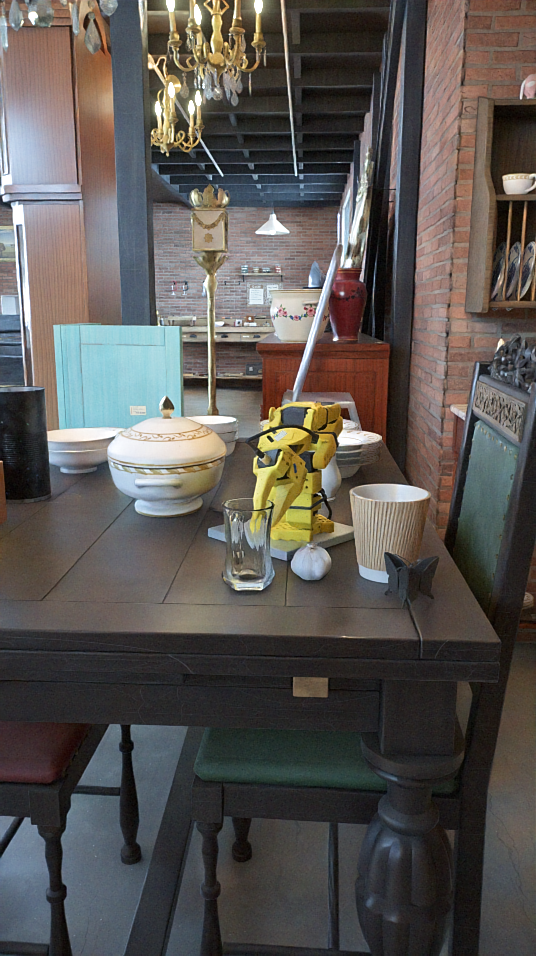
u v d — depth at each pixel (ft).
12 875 4.918
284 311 9.663
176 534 3.874
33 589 3.108
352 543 3.733
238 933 4.466
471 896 3.500
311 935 4.453
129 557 3.512
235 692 2.985
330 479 4.465
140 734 6.544
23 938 4.429
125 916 4.588
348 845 5.198
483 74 7.120
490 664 2.654
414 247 9.792
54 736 3.672
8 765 3.481
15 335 15.068
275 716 3.000
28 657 2.741
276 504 3.235
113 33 7.796
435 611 2.890
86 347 7.249
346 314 10.150
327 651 2.674
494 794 5.752
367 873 3.082
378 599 3.011
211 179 27.375
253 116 19.208
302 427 3.238
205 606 2.931
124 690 3.009
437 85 8.378
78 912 4.618
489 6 6.988
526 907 4.669
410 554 3.162
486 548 3.577
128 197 8.149
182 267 35.147
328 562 3.192
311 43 13.423
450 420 7.867
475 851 3.445
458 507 4.393
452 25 7.558
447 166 7.742
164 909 4.158
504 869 4.984
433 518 8.222
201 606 2.931
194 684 2.987
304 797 3.479
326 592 3.084
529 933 4.476
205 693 2.993
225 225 10.773
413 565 3.203
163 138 13.885
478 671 2.662
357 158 20.434
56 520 4.125
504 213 7.335
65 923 3.694
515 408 3.281
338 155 23.261
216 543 3.727
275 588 3.126
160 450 3.967
